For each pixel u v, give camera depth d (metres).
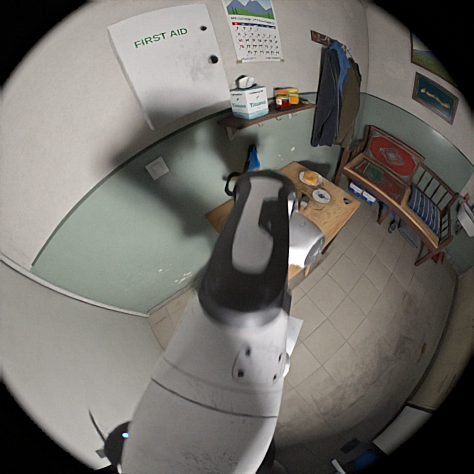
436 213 0.674
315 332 1.005
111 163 0.449
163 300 1.346
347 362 0.767
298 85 0.598
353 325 0.927
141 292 1.070
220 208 0.934
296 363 0.904
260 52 0.385
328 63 0.432
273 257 0.103
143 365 0.776
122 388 0.460
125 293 0.963
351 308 1.011
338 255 1.302
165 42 0.184
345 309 1.026
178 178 0.679
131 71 0.209
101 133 0.352
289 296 0.098
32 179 0.235
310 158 1.168
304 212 0.791
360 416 0.371
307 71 0.535
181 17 0.128
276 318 0.082
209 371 0.066
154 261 0.943
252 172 0.212
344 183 1.767
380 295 0.963
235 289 0.086
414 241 0.989
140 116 0.401
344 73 0.472
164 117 0.366
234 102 0.496
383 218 1.228
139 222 0.701
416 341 0.525
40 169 0.247
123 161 0.476
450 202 0.498
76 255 0.551
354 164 1.352
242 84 0.429
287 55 0.426
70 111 0.220
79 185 0.406
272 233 0.121
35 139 0.172
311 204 0.809
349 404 0.513
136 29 0.109
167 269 1.077
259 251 0.107
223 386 0.060
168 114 0.365
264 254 0.105
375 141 1.144
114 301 0.940
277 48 0.382
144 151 0.503
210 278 0.094
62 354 0.304
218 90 0.381
